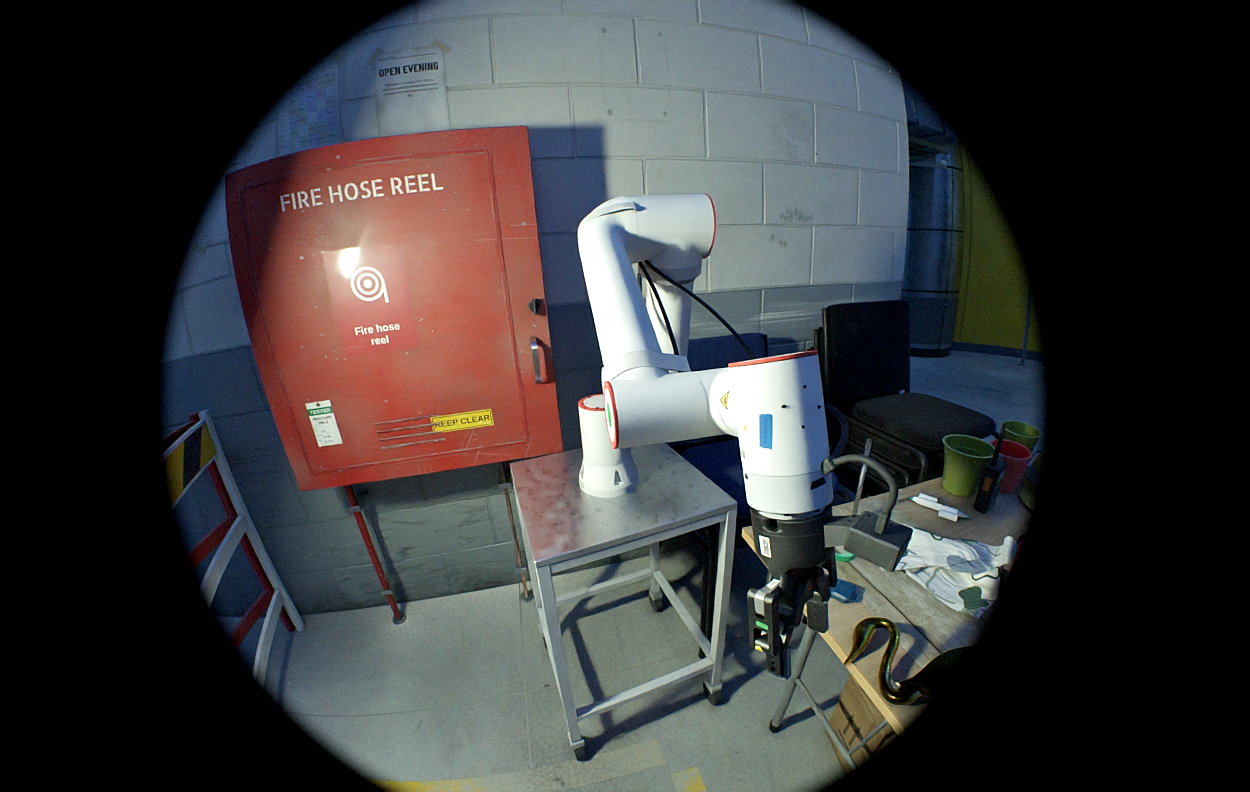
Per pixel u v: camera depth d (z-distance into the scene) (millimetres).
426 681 1184
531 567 1182
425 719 1056
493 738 1006
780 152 1282
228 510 1150
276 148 949
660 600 1402
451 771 906
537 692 1146
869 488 1277
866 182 1386
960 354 4486
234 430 1168
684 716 1042
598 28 1041
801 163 1313
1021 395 3038
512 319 1040
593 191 1199
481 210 939
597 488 888
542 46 1029
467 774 901
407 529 1422
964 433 1040
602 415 838
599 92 1107
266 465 1229
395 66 958
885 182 1403
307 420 998
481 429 1117
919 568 578
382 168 857
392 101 990
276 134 935
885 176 1395
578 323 1323
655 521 793
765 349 1371
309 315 921
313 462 1036
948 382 3534
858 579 593
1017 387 3238
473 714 1078
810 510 321
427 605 1507
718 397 396
